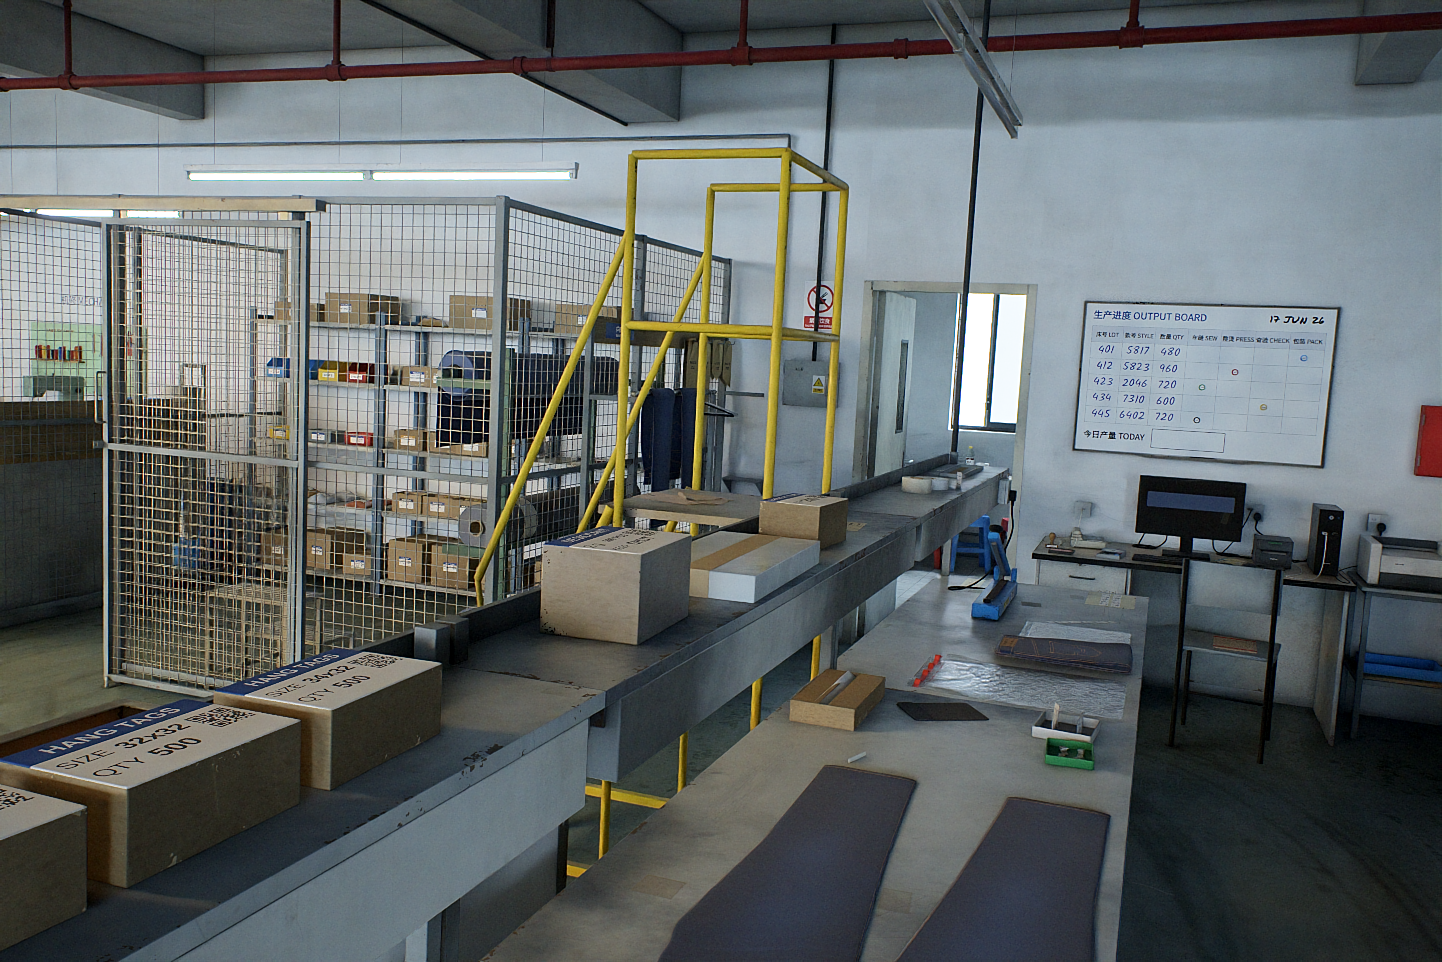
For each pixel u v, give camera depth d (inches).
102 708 95.94
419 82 301.83
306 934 34.36
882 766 97.00
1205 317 240.62
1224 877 155.64
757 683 124.32
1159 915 143.60
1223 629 242.47
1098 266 247.57
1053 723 106.52
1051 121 248.60
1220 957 134.10
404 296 308.62
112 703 97.32
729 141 273.89
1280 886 153.88
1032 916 71.34
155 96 310.93
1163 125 241.09
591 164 286.73
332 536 305.57
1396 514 231.99
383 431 292.94
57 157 346.54
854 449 269.08
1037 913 71.77
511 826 45.14
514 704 49.40
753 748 99.81
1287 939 139.39
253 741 35.59
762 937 66.98
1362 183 229.56
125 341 206.39
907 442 413.61
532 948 64.91
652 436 211.96
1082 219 247.96
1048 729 106.26
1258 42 233.93
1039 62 248.53
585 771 50.81
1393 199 227.97
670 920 68.85
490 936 75.81
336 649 46.15
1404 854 166.90
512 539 191.78
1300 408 235.86
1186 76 238.90
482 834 43.17
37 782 32.47
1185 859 160.71
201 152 328.06
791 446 274.47
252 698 39.69
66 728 93.24
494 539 134.34
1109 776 97.54
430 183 303.10
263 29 292.84
